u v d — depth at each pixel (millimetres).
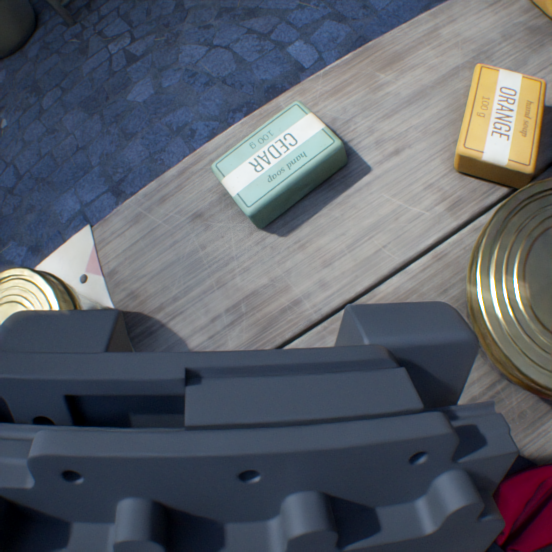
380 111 312
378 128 309
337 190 304
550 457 224
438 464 52
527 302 178
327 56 1289
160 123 1388
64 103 1564
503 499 207
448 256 273
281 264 301
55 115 1557
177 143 1342
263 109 339
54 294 244
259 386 55
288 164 287
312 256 296
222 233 319
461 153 261
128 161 1377
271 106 338
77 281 341
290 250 302
